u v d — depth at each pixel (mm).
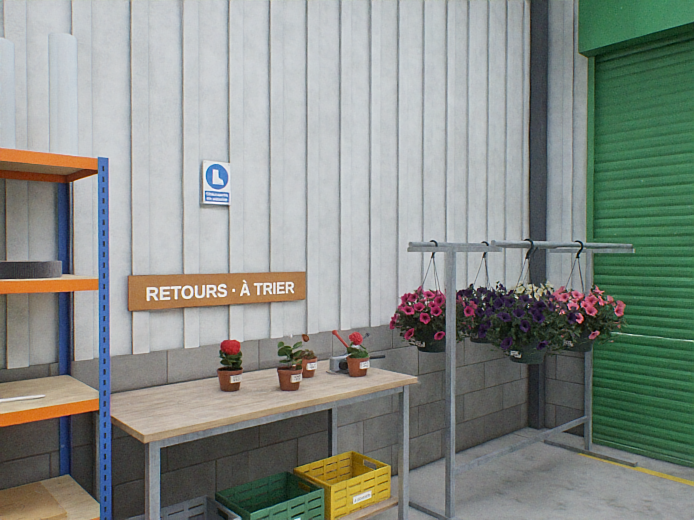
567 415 4677
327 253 3393
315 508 2635
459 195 4222
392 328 3433
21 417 1870
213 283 2862
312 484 2715
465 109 4254
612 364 4334
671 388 4031
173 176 2750
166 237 2731
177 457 2761
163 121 2713
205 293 2834
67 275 2269
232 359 2596
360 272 3572
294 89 3216
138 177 2615
